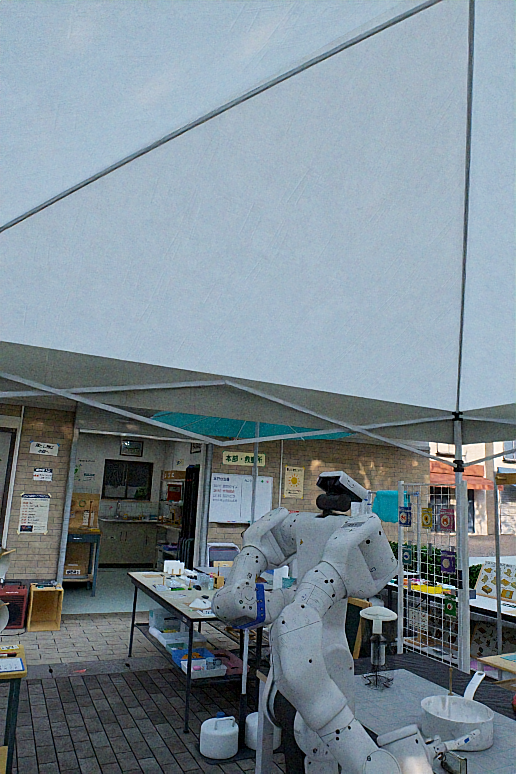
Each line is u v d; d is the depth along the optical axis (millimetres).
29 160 1293
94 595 6842
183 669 3351
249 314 2066
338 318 2170
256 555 1473
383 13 1321
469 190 1786
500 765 1289
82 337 2077
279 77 1373
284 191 1647
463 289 2163
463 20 1364
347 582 1090
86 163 1431
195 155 1525
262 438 2447
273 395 2539
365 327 2256
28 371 2060
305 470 7280
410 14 1289
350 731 926
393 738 946
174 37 1034
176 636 4104
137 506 10262
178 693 3697
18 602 5121
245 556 1462
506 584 4181
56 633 5014
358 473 7672
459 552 2865
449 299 2218
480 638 4221
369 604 3038
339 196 1680
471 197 1803
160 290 1908
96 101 1154
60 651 4472
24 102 1059
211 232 1729
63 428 5948
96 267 1786
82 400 2101
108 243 1714
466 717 1531
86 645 4696
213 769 2674
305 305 2064
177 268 1830
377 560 1150
